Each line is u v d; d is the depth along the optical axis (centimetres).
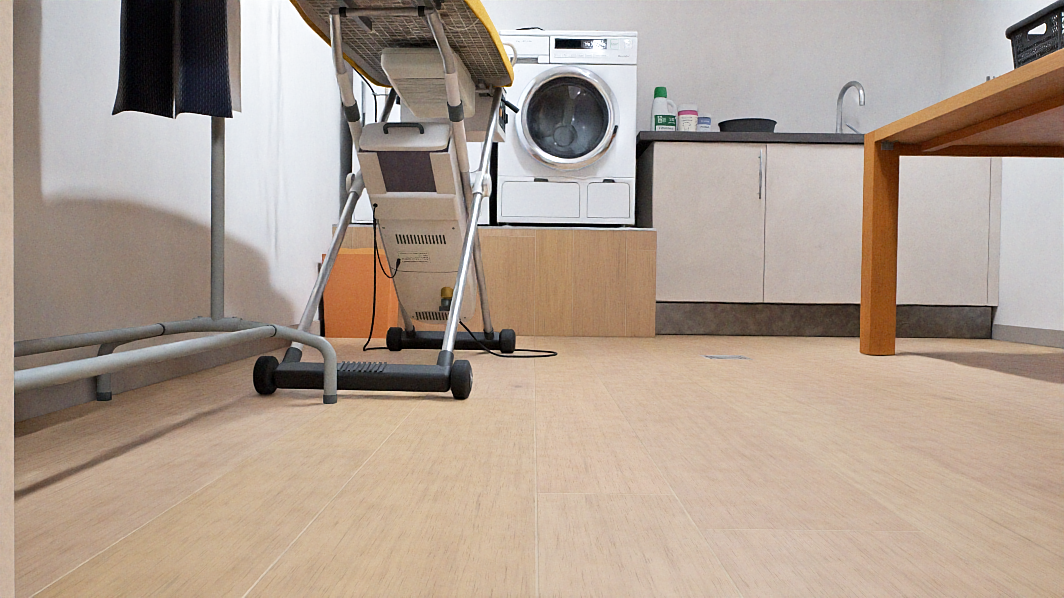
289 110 292.4
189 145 208.2
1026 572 72.6
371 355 261.9
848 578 70.6
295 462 111.4
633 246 356.9
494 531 82.3
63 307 153.2
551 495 96.2
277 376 172.0
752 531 83.4
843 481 104.8
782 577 70.6
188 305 208.8
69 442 122.6
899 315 376.2
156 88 140.2
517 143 361.1
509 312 357.4
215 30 139.7
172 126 198.3
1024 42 248.1
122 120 174.3
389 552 75.7
